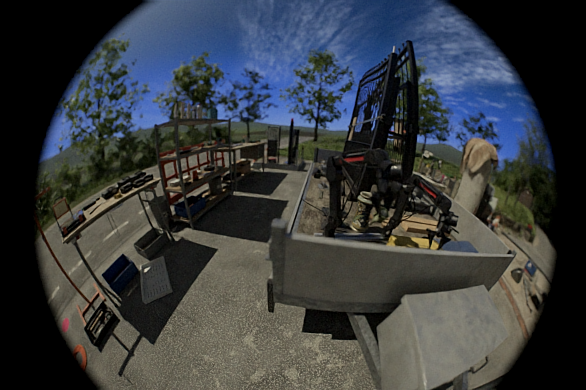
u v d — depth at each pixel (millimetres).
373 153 574
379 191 598
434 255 392
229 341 782
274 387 548
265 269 1421
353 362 699
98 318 372
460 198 3110
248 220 2136
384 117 1028
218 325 869
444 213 565
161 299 896
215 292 1114
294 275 513
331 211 823
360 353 753
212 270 1312
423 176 3314
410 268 432
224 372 576
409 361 255
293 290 559
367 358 448
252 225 2040
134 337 502
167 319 770
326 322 992
